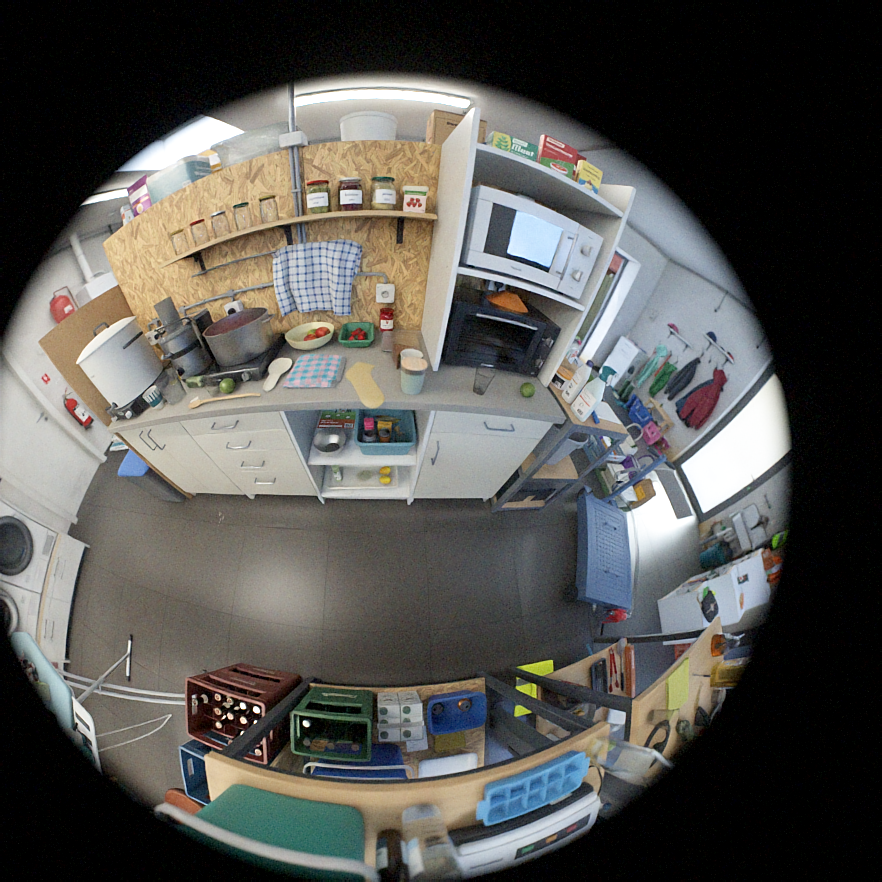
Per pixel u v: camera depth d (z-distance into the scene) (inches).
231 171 11.09
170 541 50.28
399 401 28.68
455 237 16.58
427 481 49.52
